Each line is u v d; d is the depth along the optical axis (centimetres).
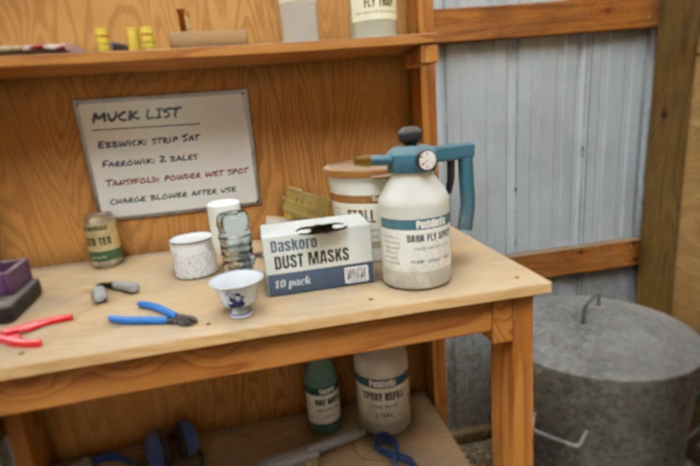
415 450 119.7
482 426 172.1
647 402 101.7
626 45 151.5
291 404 137.1
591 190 160.7
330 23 115.5
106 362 69.9
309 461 113.4
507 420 90.9
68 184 113.2
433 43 100.6
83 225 107.6
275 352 76.6
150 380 73.8
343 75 118.8
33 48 91.1
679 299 151.3
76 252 117.0
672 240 150.8
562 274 161.5
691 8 135.9
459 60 142.7
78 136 111.3
